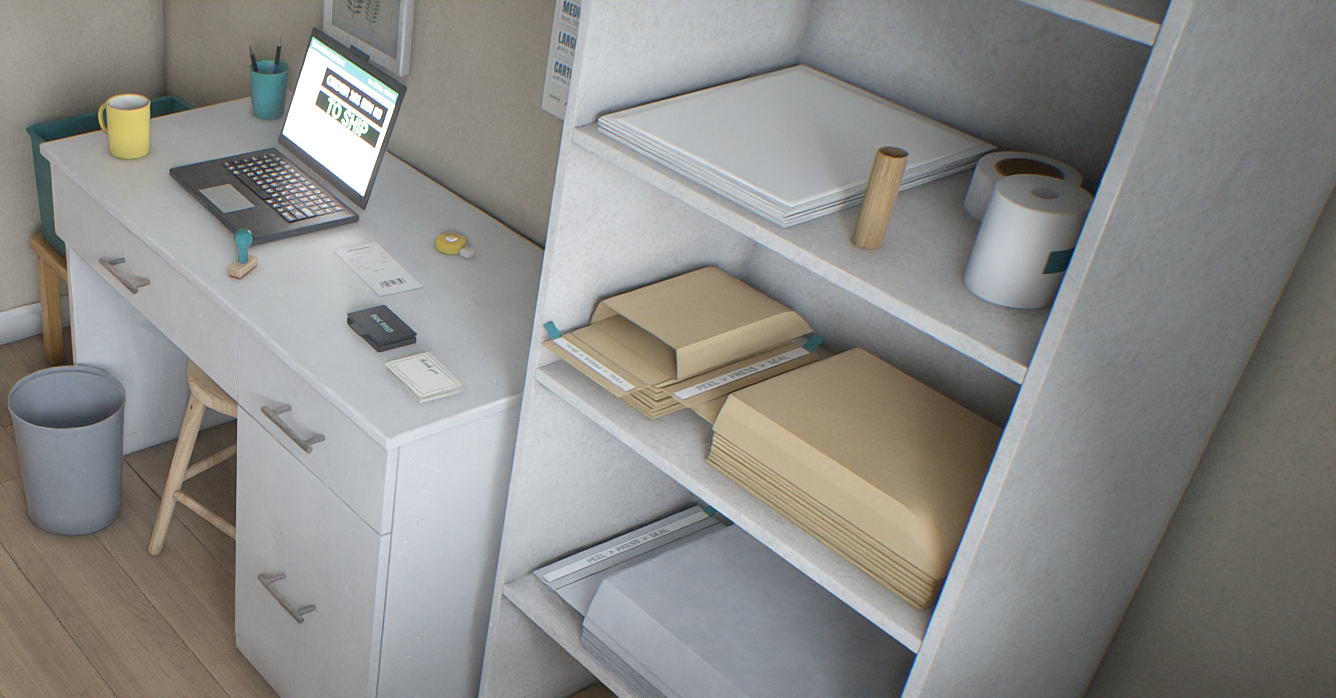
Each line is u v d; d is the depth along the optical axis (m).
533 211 2.591
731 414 1.837
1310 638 1.668
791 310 2.009
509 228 2.662
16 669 2.861
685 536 2.397
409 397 2.212
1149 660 1.846
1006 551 1.572
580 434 2.199
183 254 2.558
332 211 2.646
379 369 2.272
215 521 2.954
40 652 2.899
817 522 1.761
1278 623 1.694
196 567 3.099
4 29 3.350
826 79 1.928
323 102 2.728
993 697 1.773
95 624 2.961
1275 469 1.644
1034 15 1.700
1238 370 1.619
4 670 2.859
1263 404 1.634
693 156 1.745
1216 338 1.548
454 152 2.731
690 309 2.003
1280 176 1.426
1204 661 1.785
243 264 2.492
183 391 3.398
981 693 1.748
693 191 1.716
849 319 2.055
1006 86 1.755
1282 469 1.638
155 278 2.672
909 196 1.706
